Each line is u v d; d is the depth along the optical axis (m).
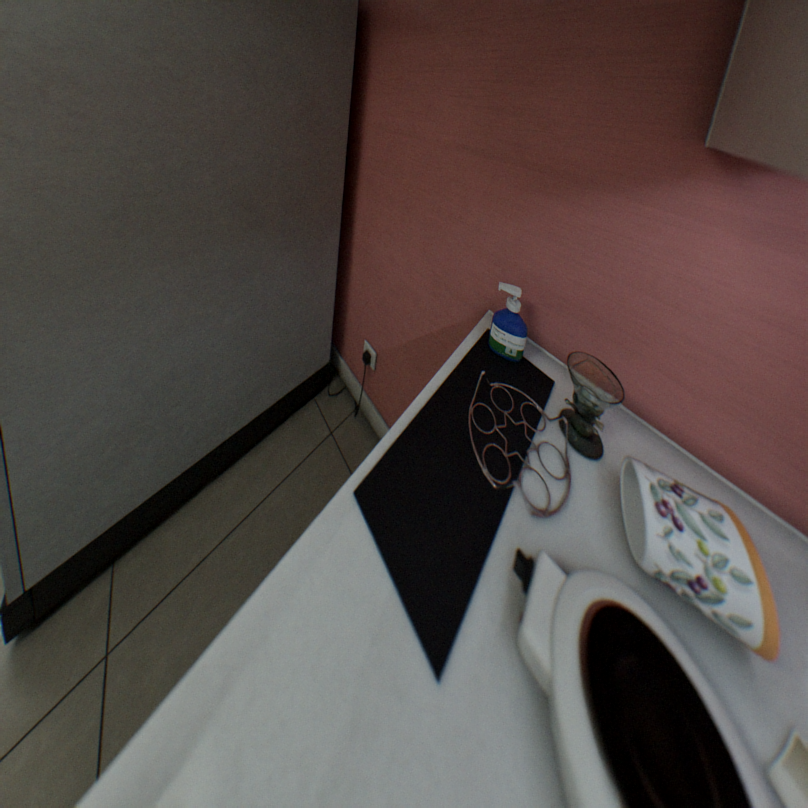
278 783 0.204
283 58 0.797
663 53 0.451
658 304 0.464
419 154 0.869
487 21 0.683
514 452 0.413
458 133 0.757
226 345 0.831
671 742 0.207
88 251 0.573
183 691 0.231
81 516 0.648
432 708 0.236
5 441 0.537
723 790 0.194
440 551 0.316
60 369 0.575
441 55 0.794
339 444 1.016
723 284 0.410
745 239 0.394
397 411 0.983
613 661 0.235
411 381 0.924
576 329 0.556
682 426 0.446
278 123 0.821
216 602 0.684
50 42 0.488
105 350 0.623
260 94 0.768
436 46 0.806
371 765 0.213
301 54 0.834
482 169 0.704
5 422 0.533
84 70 0.524
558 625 0.256
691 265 0.434
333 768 0.211
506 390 0.503
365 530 0.327
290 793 0.202
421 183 0.866
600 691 0.222
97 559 0.688
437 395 0.483
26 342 0.533
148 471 0.736
